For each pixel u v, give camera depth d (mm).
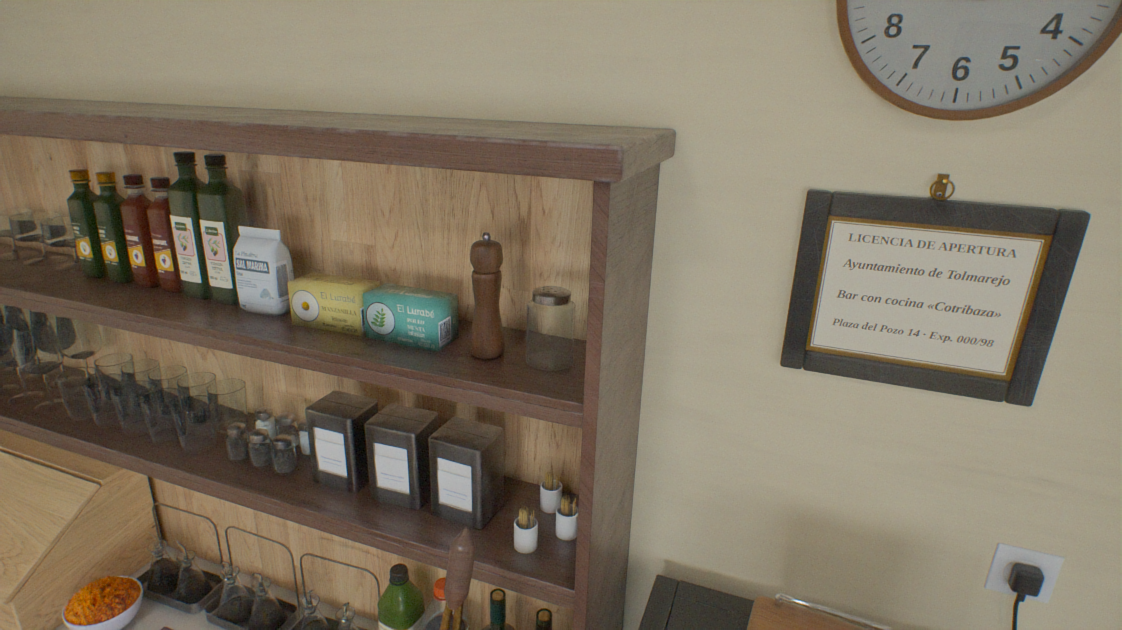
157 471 1220
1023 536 941
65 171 1413
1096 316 824
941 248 848
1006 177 813
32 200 1484
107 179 1242
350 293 1052
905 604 1040
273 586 1600
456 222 1098
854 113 852
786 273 947
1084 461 881
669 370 1062
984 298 848
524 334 1095
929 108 780
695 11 883
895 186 861
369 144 789
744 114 901
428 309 1001
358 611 1517
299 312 1099
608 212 739
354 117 996
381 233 1161
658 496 1144
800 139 885
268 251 1103
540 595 965
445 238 1116
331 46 1102
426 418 1124
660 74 925
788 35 852
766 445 1041
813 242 894
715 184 944
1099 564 915
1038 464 903
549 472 1129
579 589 927
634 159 731
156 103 1264
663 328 1043
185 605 1503
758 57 873
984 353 869
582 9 935
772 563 1104
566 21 949
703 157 939
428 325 1010
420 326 1017
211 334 1048
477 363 980
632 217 845
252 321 1121
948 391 891
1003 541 953
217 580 1598
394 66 1071
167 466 1207
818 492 1034
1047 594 951
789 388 999
